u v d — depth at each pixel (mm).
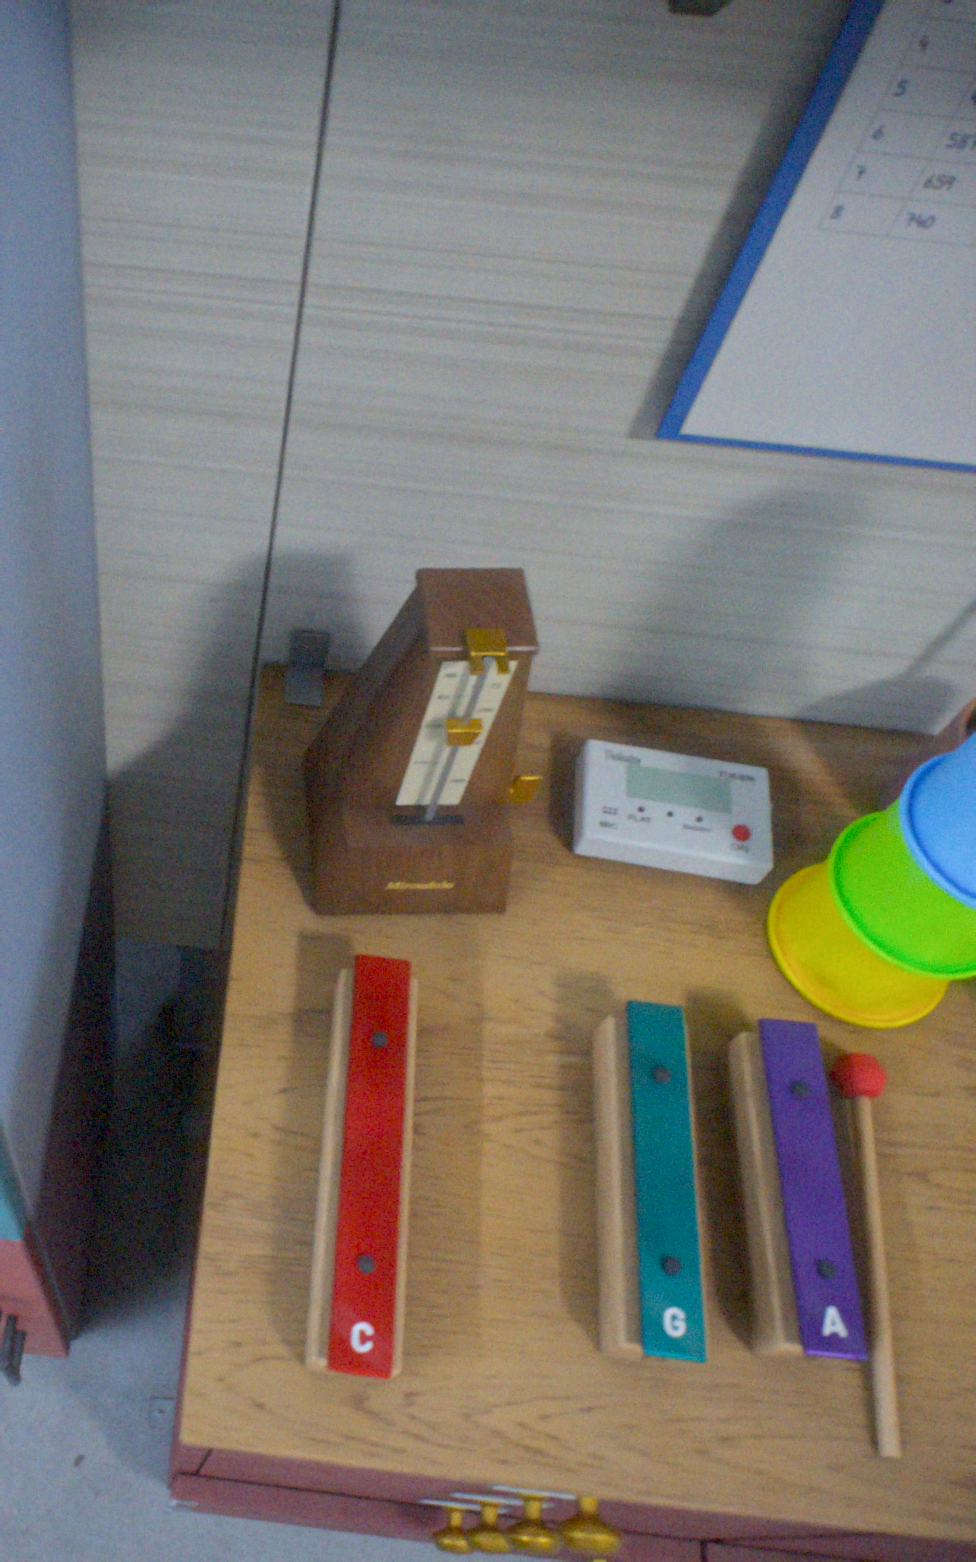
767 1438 609
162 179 552
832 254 528
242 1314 632
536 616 767
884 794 778
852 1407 616
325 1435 606
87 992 1013
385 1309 591
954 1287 645
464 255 567
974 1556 835
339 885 713
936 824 600
